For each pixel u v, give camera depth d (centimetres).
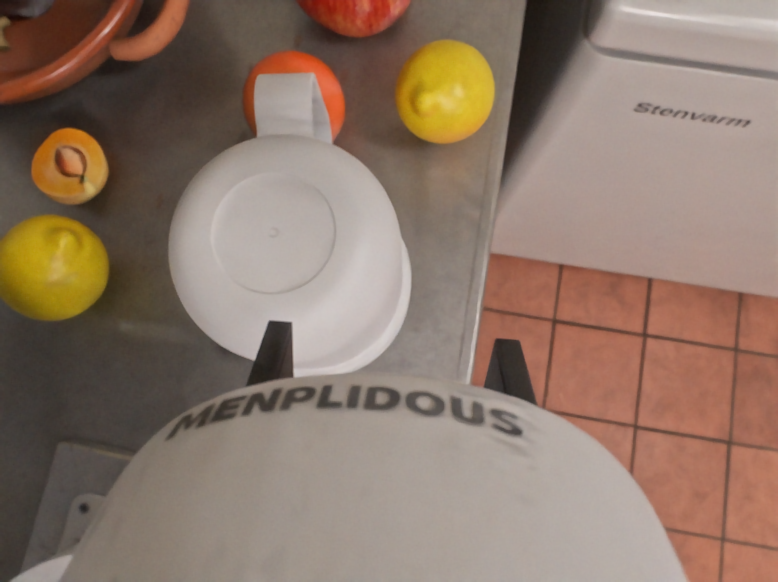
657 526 6.2
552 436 6.2
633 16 41.9
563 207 85.6
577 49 49.6
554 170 72.5
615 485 6.1
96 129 37.2
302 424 5.8
